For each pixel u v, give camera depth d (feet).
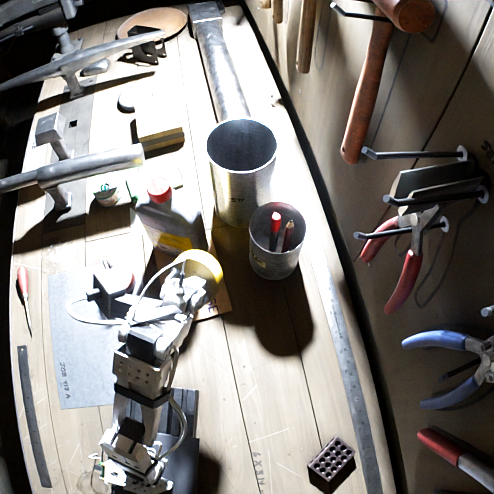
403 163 1.287
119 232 2.557
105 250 2.499
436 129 1.012
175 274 1.607
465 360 1.042
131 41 2.799
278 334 2.257
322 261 2.447
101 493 1.798
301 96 2.375
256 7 2.946
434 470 1.247
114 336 2.246
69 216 2.620
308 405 2.069
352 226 1.988
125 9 8.996
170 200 1.892
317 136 2.254
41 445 1.903
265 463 1.921
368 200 1.700
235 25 3.642
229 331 2.268
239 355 2.205
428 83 0.974
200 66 3.305
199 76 3.236
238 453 1.950
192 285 1.449
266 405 2.075
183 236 2.060
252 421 2.034
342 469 1.886
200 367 2.174
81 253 2.491
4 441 4.268
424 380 1.360
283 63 2.597
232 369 2.173
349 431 1.990
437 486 1.203
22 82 2.760
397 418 1.675
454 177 0.907
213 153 2.277
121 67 3.362
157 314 1.182
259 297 2.357
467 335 0.942
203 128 2.944
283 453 1.946
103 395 2.083
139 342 1.076
